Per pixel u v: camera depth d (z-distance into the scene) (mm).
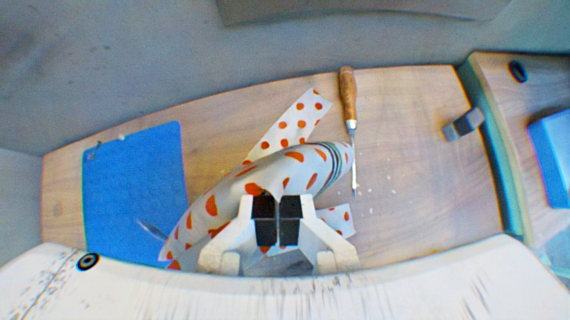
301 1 214
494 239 55
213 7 211
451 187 339
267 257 323
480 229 317
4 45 125
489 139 368
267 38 290
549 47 336
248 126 371
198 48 273
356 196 342
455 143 358
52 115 272
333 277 53
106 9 155
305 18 262
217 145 364
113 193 344
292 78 413
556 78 335
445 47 350
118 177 351
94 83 253
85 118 327
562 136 291
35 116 251
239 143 364
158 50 249
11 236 275
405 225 328
